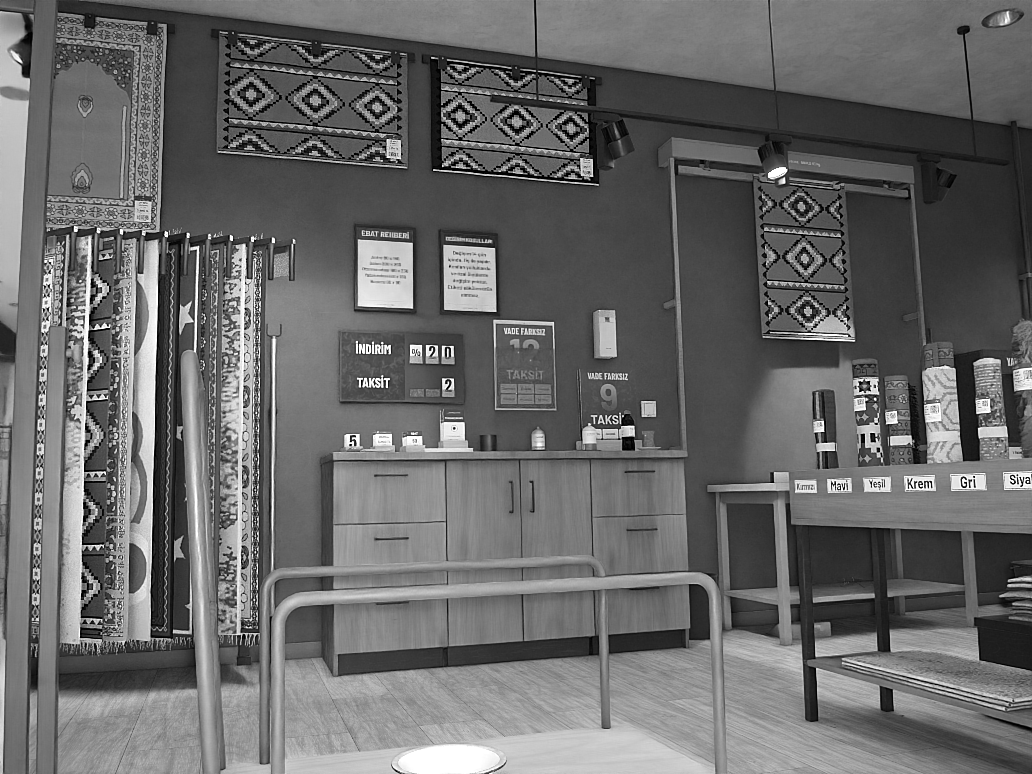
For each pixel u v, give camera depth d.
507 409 4.422
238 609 3.343
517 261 4.532
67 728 2.796
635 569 4.000
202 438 1.858
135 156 4.003
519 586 1.504
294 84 4.267
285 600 1.392
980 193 5.530
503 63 4.634
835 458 2.751
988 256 5.490
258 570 3.391
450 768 1.752
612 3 4.184
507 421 4.419
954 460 2.275
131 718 2.924
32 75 1.714
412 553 3.707
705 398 4.769
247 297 3.538
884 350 5.163
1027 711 2.024
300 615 4.019
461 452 3.794
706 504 4.699
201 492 1.380
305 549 4.059
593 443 4.208
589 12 4.261
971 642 3.978
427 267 4.385
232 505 3.399
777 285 4.807
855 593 4.291
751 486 4.279
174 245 3.441
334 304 4.226
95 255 3.304
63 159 3.907
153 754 2.503
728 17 4.325
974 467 2.115
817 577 4.854
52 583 1.623
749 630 4.521
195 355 1.432
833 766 2.272
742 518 4.755
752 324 4.910
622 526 4.005
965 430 5.187
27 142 1.698
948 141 5.498
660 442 4.659
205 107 4.146
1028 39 4.554
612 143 3.656
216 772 1.338
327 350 4.192
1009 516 2.015
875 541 2.868
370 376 4.223
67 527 3.233
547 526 3.898
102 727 2.808
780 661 3.687
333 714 2.952
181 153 4.090
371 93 4.380
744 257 4.944
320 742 2.613
